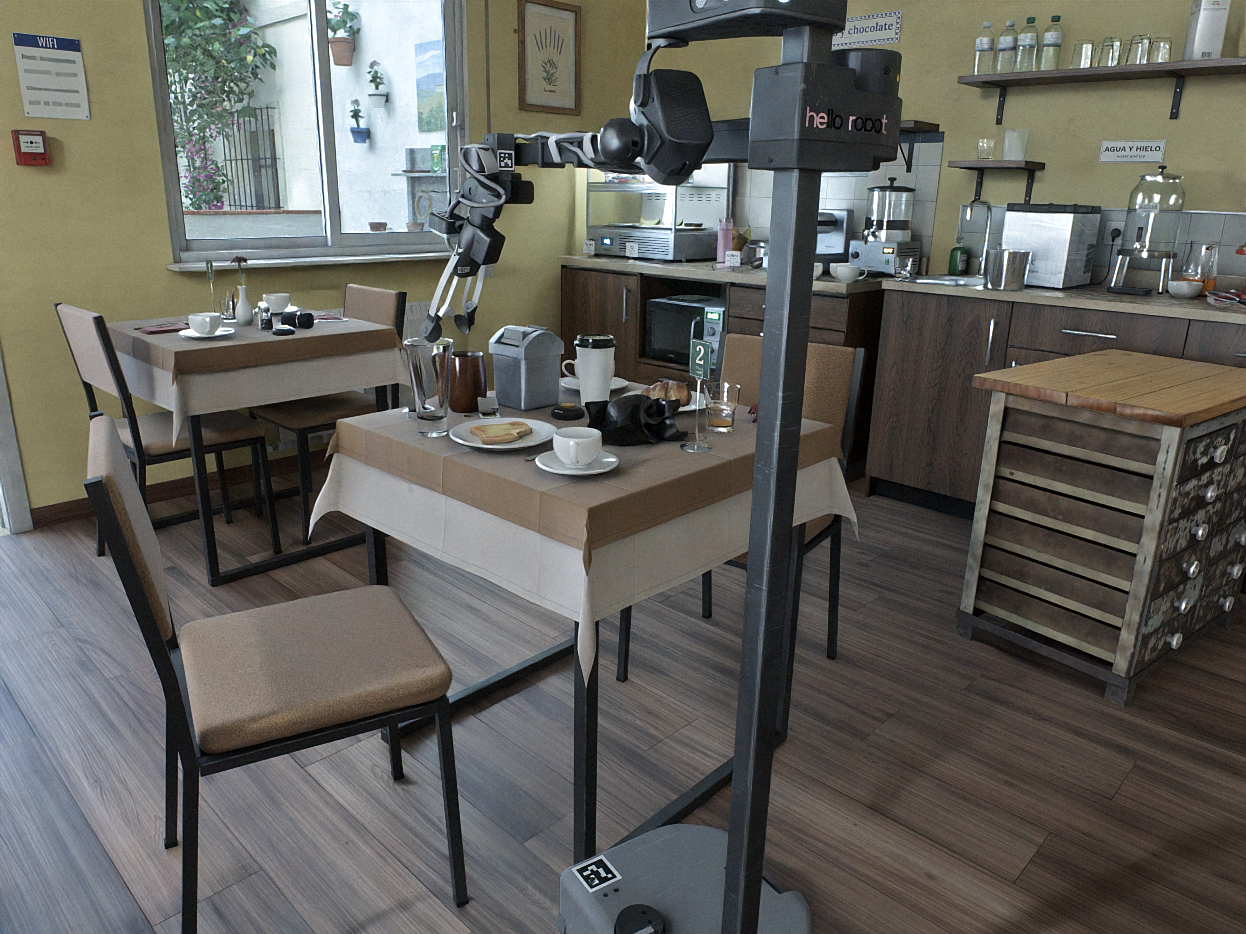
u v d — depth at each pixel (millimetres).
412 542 1615
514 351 1804
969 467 3283
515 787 1822
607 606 1360
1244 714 2125
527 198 1434
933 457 3378
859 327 3549
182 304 3333
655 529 1412
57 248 2995
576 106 4476
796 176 869
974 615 2435
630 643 2419
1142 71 2990
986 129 3589
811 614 2608
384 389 2984
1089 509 2172
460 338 4302
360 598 1634
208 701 1295
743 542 1608
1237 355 2579
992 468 2320
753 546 1008
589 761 1463
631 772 1877
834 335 3520
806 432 1716
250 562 2889
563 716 2074
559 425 1732
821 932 1472
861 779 1867
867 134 882
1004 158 3563
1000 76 3307
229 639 1475
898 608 2656
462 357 1767
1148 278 3253
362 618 1558
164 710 2060
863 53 876
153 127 3126
